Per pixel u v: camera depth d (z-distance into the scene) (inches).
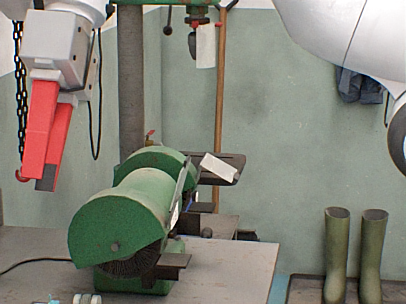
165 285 63.88
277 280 153.70
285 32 145.11
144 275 62.54
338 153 148.85
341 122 147.40
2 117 81.12
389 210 149.92
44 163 36.32
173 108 151.70
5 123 81.91
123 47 89.30
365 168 148.74
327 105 147.06
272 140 150.21
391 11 36.56
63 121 39.19
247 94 148.87
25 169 36.25
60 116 39.27
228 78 148.71
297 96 147.52
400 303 144.36
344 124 147.40
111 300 63.63
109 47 116.60
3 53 80.62
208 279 67.47
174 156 70.36
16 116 84.58
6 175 82.78
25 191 88.00
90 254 60.45
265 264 70.50
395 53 36.80
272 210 153.45
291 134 149.38
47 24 36.70
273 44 145.95
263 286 66.24
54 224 97.51
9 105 82.68
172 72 150.09
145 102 139.37
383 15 36.54
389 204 149.65
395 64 37.12
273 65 146.85
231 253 72.79
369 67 37.74
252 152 151.35
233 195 153.95
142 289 64.20
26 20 36.82
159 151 70.37
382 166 148.16
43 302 60.93
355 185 149.79
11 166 83.93
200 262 70.83
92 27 39.67
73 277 67.69
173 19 147.70
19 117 79.99
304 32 37.66
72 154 102.80
